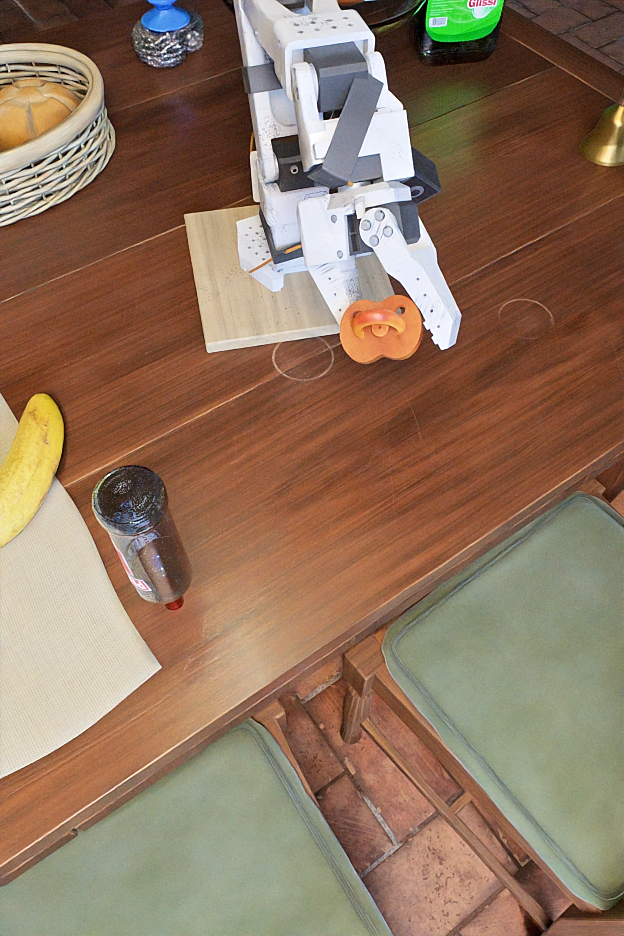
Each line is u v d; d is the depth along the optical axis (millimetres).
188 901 687
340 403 613
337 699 1237
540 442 592
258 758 759
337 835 1124
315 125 399
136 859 708
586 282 694
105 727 468
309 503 560
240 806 733
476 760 765
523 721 779
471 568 886
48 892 694
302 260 632
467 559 565
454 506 559
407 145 411
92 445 588
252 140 809
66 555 531
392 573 528
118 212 745
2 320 662
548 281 694
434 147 809
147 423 600
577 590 862
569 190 769
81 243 719
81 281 690
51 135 695
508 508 558
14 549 533
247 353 642
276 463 579
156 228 732
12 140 739
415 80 883
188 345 647
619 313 672
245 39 507
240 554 536
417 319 425
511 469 578
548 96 866
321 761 1182
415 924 1061
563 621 841
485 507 559
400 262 405
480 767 761
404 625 844
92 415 604
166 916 681
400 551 538
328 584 523
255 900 688
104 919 679
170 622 507
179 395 616
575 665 812
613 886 701
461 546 540
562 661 814
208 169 785
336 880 702
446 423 602
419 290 417
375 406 611
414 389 621
